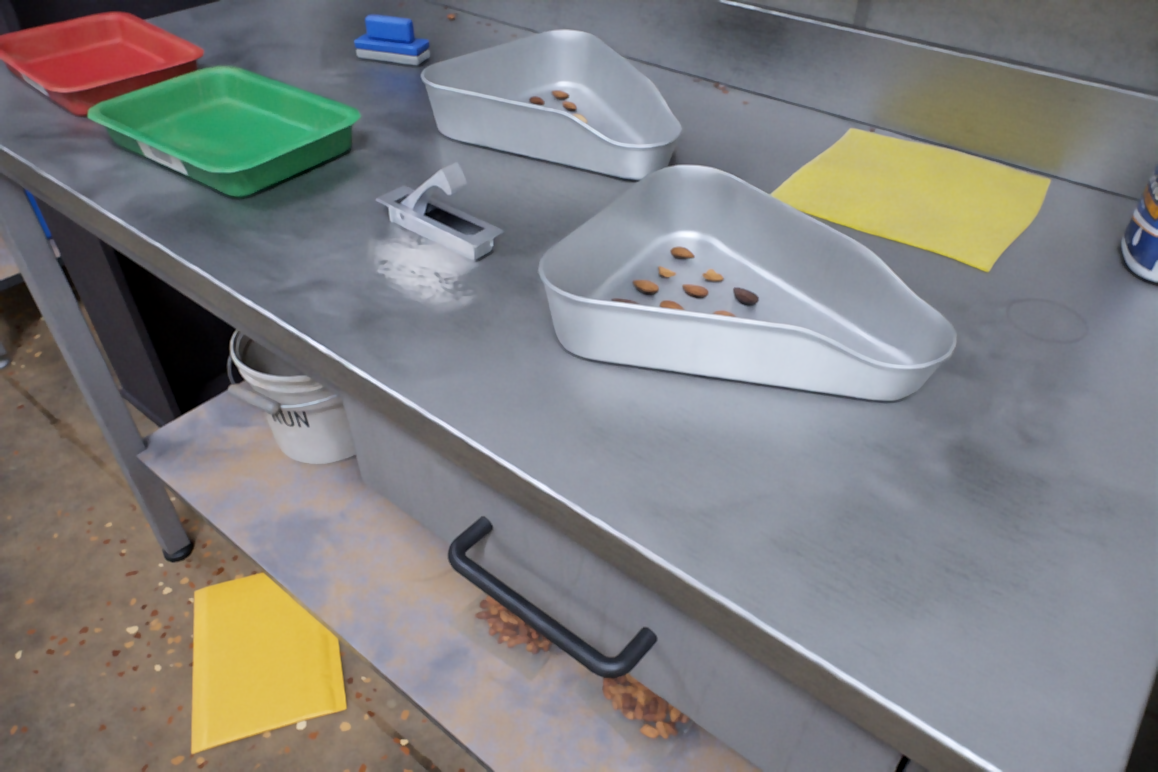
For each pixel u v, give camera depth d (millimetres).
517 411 536
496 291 641
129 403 1838
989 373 567
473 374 565
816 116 896
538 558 560
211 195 757
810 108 912
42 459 1707
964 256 678
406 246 691
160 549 1532
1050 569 443
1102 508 475
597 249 621
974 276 658
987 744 370
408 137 853
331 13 1164
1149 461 504
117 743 1254
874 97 859
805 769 479
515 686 1044
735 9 908
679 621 485
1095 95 733
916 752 387
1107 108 732
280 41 1075
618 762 971
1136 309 624
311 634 1387
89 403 1278
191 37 1086
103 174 789
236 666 1341
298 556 1196
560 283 591
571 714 1016
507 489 513
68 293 1159
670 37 978
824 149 834
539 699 1030
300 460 1332
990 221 722
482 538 600
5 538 1551
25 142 842
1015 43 785
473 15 1158
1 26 1214
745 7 900
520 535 560
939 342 544
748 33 913
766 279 651
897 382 521
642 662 540
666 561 446
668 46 985
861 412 536
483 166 803
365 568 1181
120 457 1335
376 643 1089
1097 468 499
